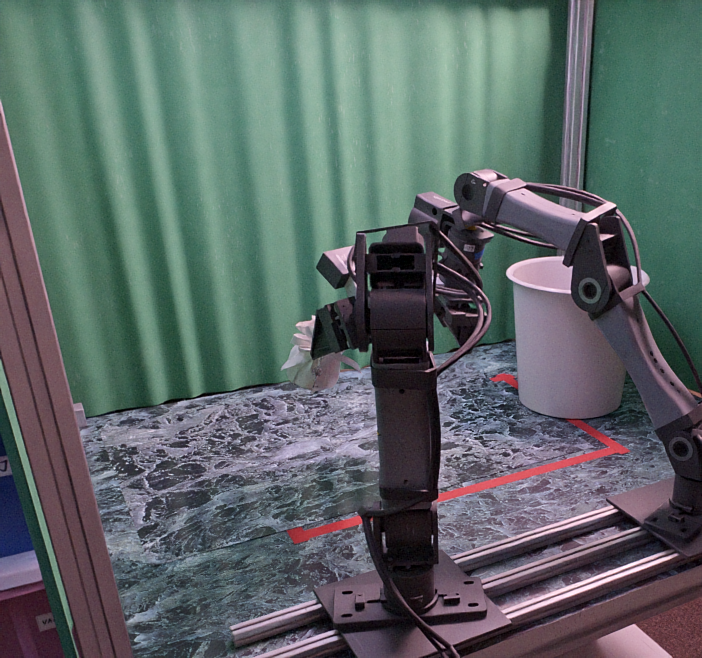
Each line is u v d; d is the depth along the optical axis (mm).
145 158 1462
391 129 1675
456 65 1699
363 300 815
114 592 720
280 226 1634
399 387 856
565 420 1610
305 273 1703
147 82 1420
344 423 1574
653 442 1529
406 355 901
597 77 1807
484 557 1150
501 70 1747
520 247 1947
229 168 1545
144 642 998
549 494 1345
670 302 1764
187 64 1438
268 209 1604
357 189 1688
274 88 1531
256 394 1696
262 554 1173
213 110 1493
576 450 1489
